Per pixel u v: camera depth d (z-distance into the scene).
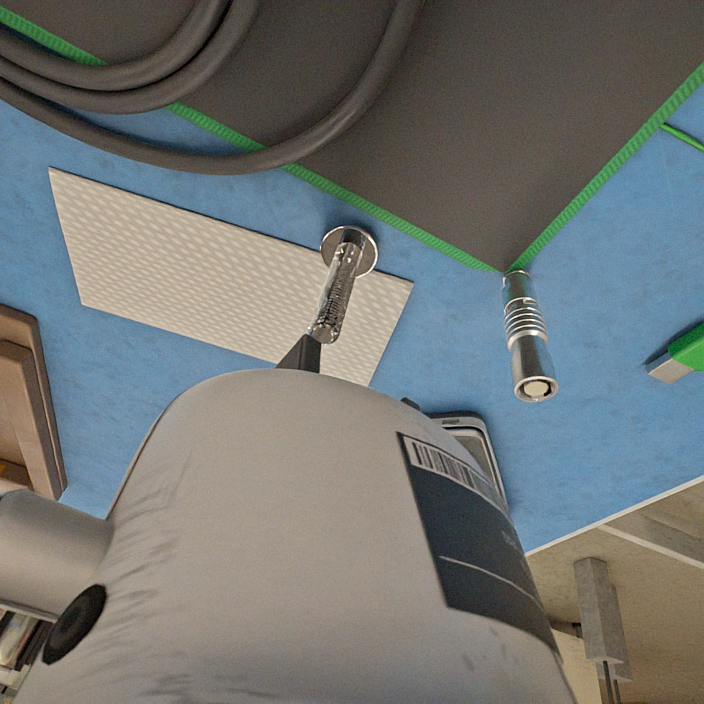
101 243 0.204
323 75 0.140
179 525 0.050
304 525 0.051
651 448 0.240
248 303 0.215
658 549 1.780
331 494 0.055
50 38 0.146
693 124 0.133
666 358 0.190
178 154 0.163
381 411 0.072
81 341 0.263
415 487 0.062
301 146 0.149
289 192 0.172
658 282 0.171
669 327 0.185
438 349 0.217
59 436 0.356
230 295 0.213
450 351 0.216
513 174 0.151
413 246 0.179
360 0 0.125
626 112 0.132
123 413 0.313
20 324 0.249
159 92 0.145
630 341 0.193
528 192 0.154
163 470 0.058
